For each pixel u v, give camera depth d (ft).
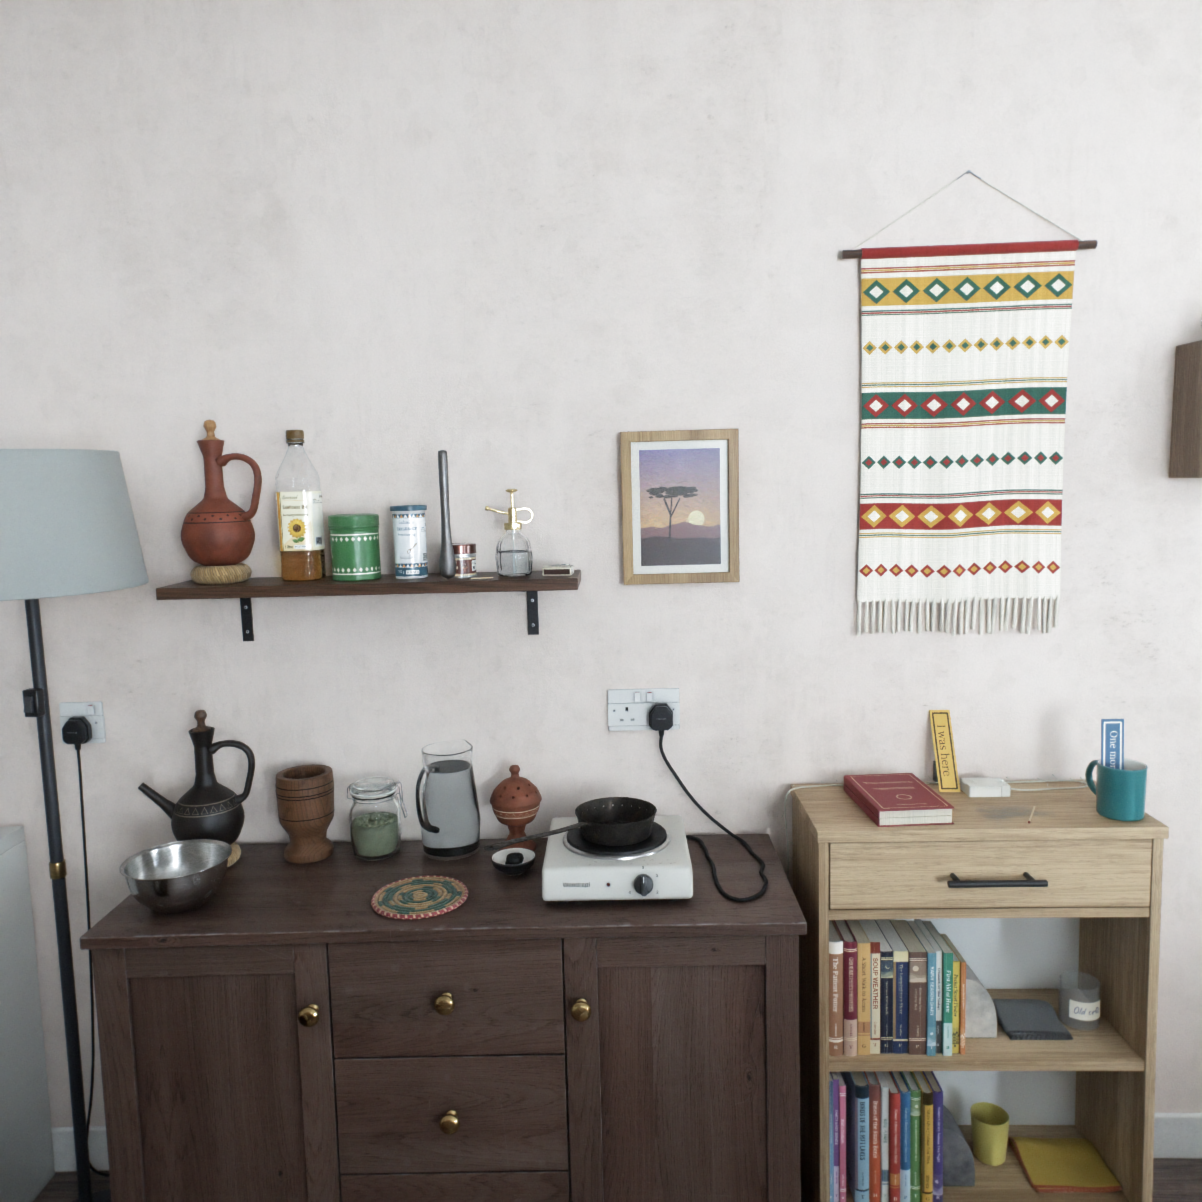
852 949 5.849
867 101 6.019
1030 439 6.212
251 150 6.116
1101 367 6.194
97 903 6.759
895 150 6.051
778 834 6.616
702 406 6.265
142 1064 5.476
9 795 6.671
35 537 5.257
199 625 6.502
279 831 6.673
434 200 6.134
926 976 5.876
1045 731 6.495
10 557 5.200
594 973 5.339
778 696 6.496
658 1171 5.506
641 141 6.069
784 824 6.607
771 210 6.107
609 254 6.157
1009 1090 6.755
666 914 5.374
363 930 5.291
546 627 6.464
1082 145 6.031
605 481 6.336
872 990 5.906
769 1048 5.376
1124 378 6.201
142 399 6.321
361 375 6.277
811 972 6.028
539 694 6.522
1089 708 6.471
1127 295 6.137
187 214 6.171
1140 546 6.331
